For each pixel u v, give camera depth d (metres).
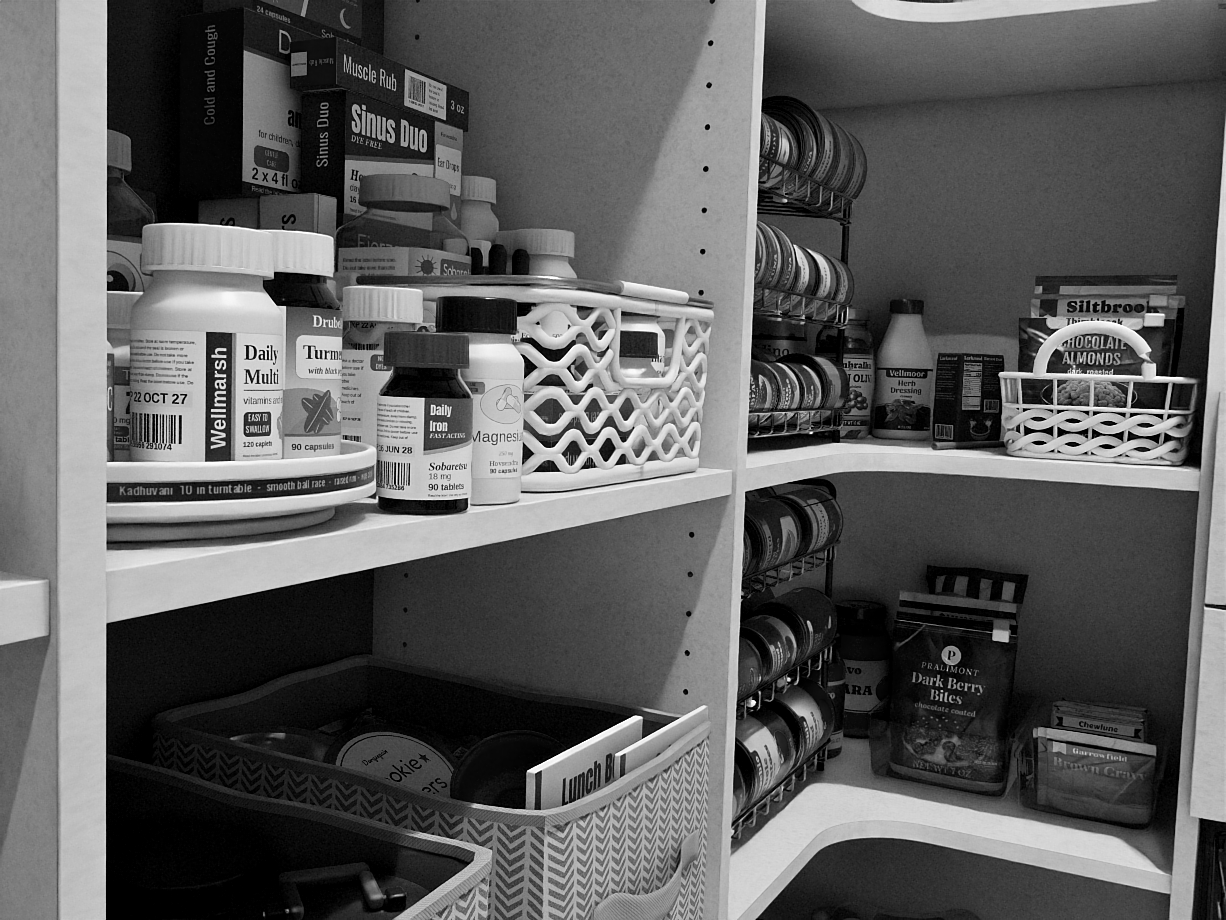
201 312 0.483
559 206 0.991
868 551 1.585
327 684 1.026
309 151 0.834
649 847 0.799
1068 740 1.242
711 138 0.925
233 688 0.954
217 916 0.640
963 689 1.330
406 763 0.850
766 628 1.205
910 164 1.533
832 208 1.320
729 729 0.949
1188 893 1.115
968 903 1.547
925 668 1.356
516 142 1.007
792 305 1.207
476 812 0.715
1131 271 1.418
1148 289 1.212
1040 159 1.459
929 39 1.239
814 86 1.457
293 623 1.011
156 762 0.857
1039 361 1.175
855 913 1.593
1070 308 1.246
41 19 0.384
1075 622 1.468
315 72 0.806
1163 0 1.090
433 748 0.879
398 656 1.094
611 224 0.969
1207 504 1.091
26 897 0.411
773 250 1.099
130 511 0.457
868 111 1.555
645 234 0.955
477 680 1.005
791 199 1.177
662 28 0.939
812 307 1.258
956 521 1.529
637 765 0.801
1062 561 1.471
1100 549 1.450
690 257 0.938
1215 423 1.085
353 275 0.747
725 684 0.943
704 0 0.922
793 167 1.150
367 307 0.657
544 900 0.704
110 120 0.817
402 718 1.049
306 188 0.837
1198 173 1.380
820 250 1.594
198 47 0.810
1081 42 1.231
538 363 0.702
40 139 0.387
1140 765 1.212
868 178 1.559
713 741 0.950
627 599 0.980
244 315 0.491
